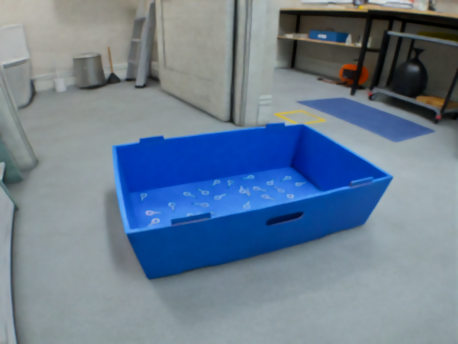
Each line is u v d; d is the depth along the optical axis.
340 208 0.617
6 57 1.755
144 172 0.838
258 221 0.538
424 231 0.707
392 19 1.728
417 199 0.849
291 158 1.004
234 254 0.605
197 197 0.859
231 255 0.604
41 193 0.859
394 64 2.063
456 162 1.102
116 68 2.416
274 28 1.078
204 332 0.463
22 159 0.970
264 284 0.573
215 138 0.837
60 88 2.149
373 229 0.726
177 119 1.478
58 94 2.099
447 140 1.340
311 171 0.934
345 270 0.600
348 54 2.514
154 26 1.867
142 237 0.467
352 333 0.446
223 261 0.616
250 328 0.472
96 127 1.387
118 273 0.590
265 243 0.611
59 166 1.023
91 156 1.098
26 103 1.843
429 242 0.665
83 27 2.028
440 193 0.879
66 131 1.347
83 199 0.839
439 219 0.751
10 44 1.701
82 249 0.650
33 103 1.887
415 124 1.535
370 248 0.661
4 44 1.677
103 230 0.718
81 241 0.675
